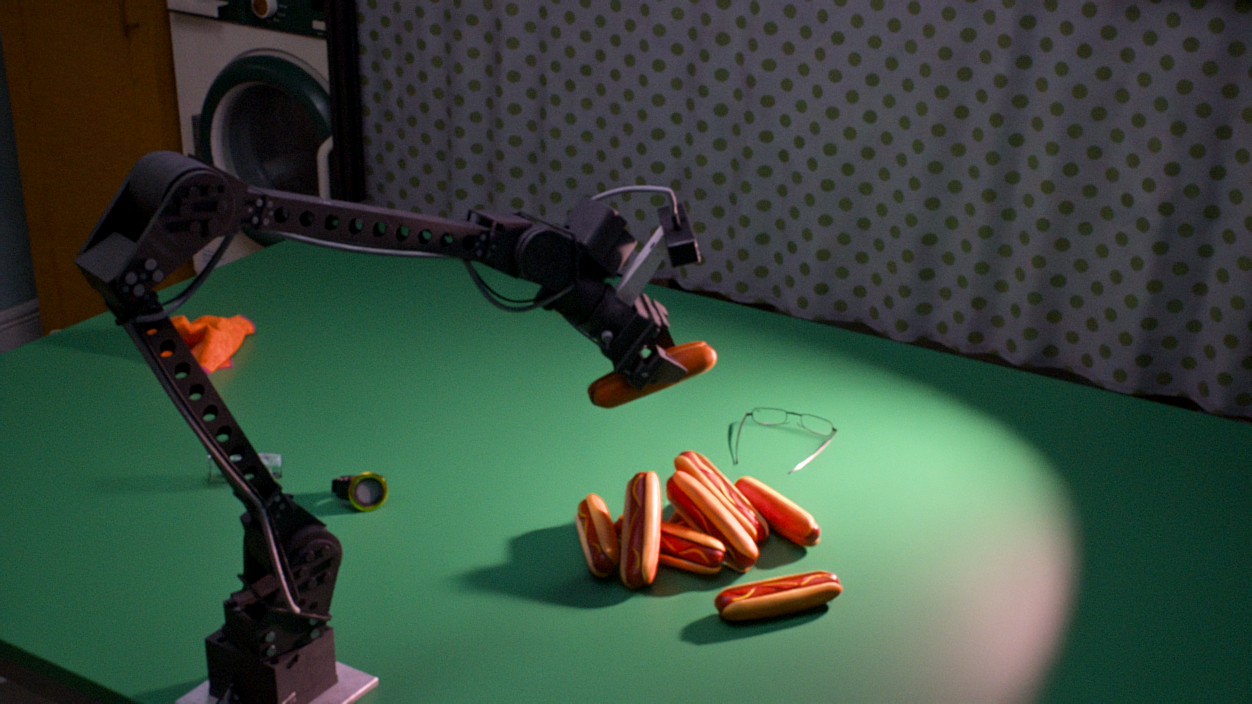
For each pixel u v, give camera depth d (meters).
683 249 1.715
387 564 1.946
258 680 1.639
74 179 3.833
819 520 2.052
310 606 1.641
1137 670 1.761
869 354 2.527
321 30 3.265
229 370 2.449
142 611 1.848
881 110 2.487
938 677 1.745
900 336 2.571
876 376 2.452
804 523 1.961
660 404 2.356
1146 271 2.329
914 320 2.560
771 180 2.629
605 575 1.905
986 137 2.401
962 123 2.427
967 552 1.984
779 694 1.715
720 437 2.261
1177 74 2.224
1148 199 2.299
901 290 2.546
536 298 1.735
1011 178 2.417
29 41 3.758
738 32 2.578
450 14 2.852
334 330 2.593
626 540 1.923
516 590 1.896
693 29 2.617
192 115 3.525
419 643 1.795
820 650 1.790
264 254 2.905
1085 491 2.128
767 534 1.998
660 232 1.770
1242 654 1.790
